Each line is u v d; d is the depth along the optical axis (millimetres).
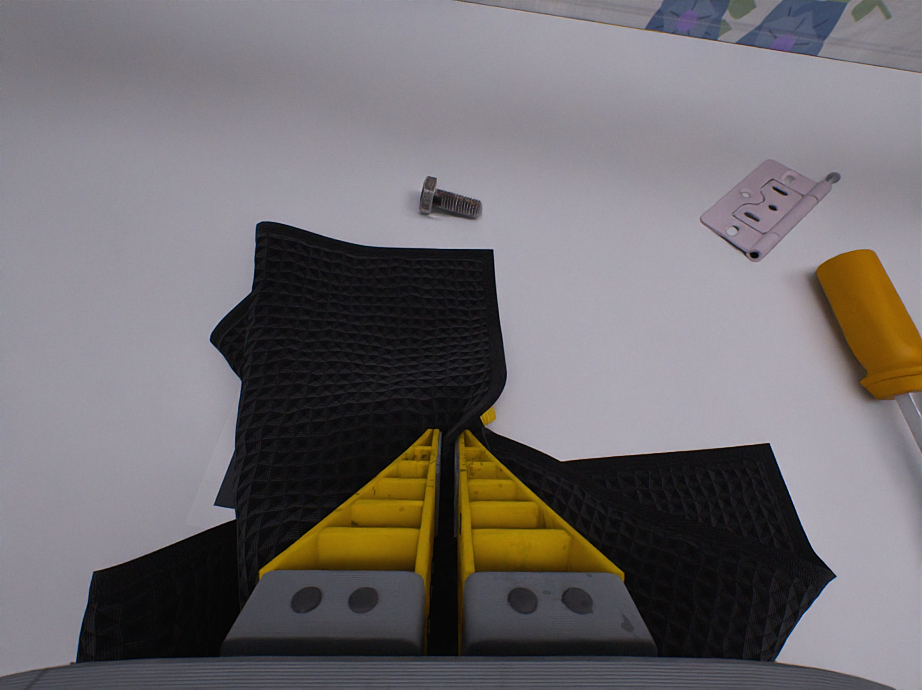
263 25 269
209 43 258
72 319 177
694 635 123
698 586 130
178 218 202
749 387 180
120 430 159
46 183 207
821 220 222
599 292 196
